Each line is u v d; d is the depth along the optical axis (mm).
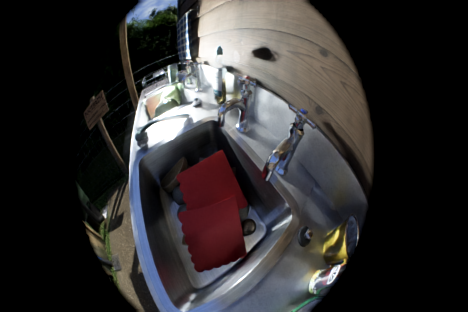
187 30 470
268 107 326
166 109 456
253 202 346
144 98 620
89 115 435
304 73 191
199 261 238
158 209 301
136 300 322
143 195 236
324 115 189
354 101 89
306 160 261
